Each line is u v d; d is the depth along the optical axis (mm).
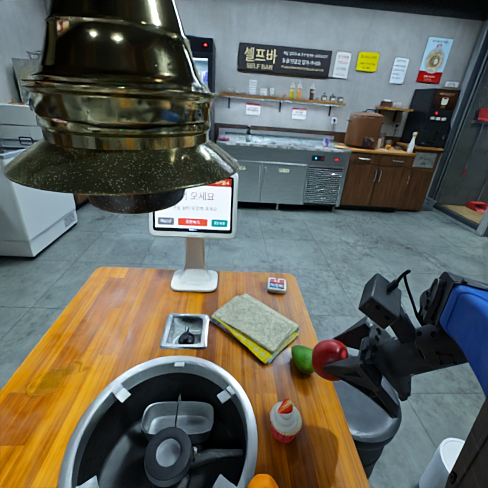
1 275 2136
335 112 3985
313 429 574
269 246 2881
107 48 207
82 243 2671
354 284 2364
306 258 2710
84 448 542
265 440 549
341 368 443
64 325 779
